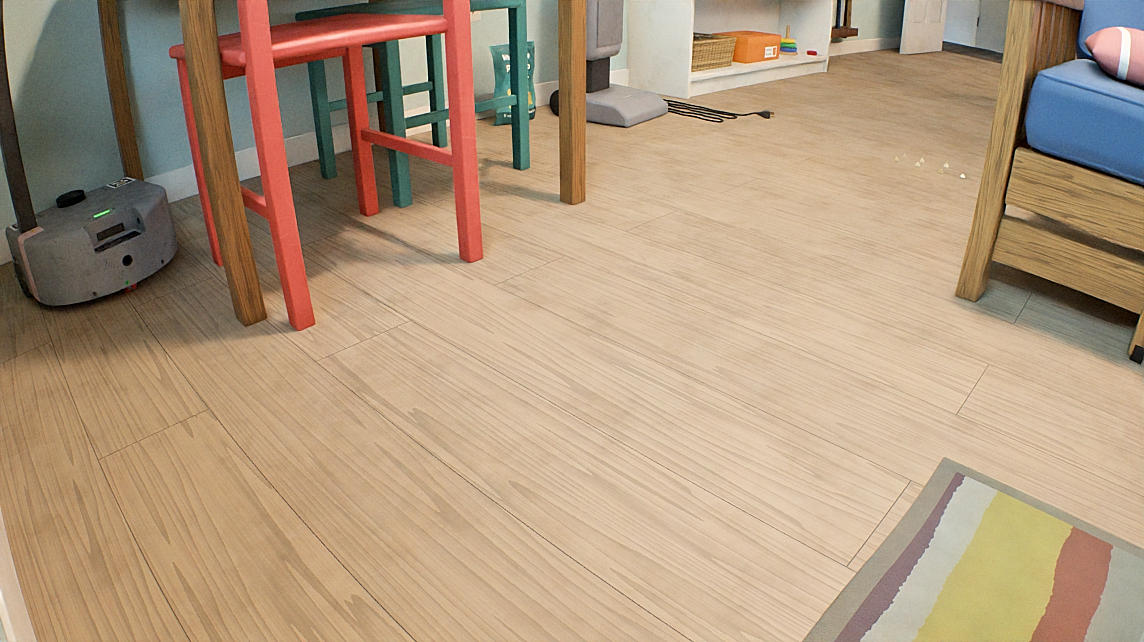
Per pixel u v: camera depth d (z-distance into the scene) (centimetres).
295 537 72.3
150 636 58.5
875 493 78.3
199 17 88.5
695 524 75.0
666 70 275.4
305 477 81.0
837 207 164.0
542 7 244.9
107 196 130.1
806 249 141.1
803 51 358.0
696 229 149.9
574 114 152.2
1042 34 110.4
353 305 119.8
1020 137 109.3
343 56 140.9
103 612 60.0
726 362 103.8
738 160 197.2
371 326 113.3
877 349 106.7
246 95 179.8
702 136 220.8
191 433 87.6
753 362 103.7
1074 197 100.6
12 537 66.8
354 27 108.0
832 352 106.0
